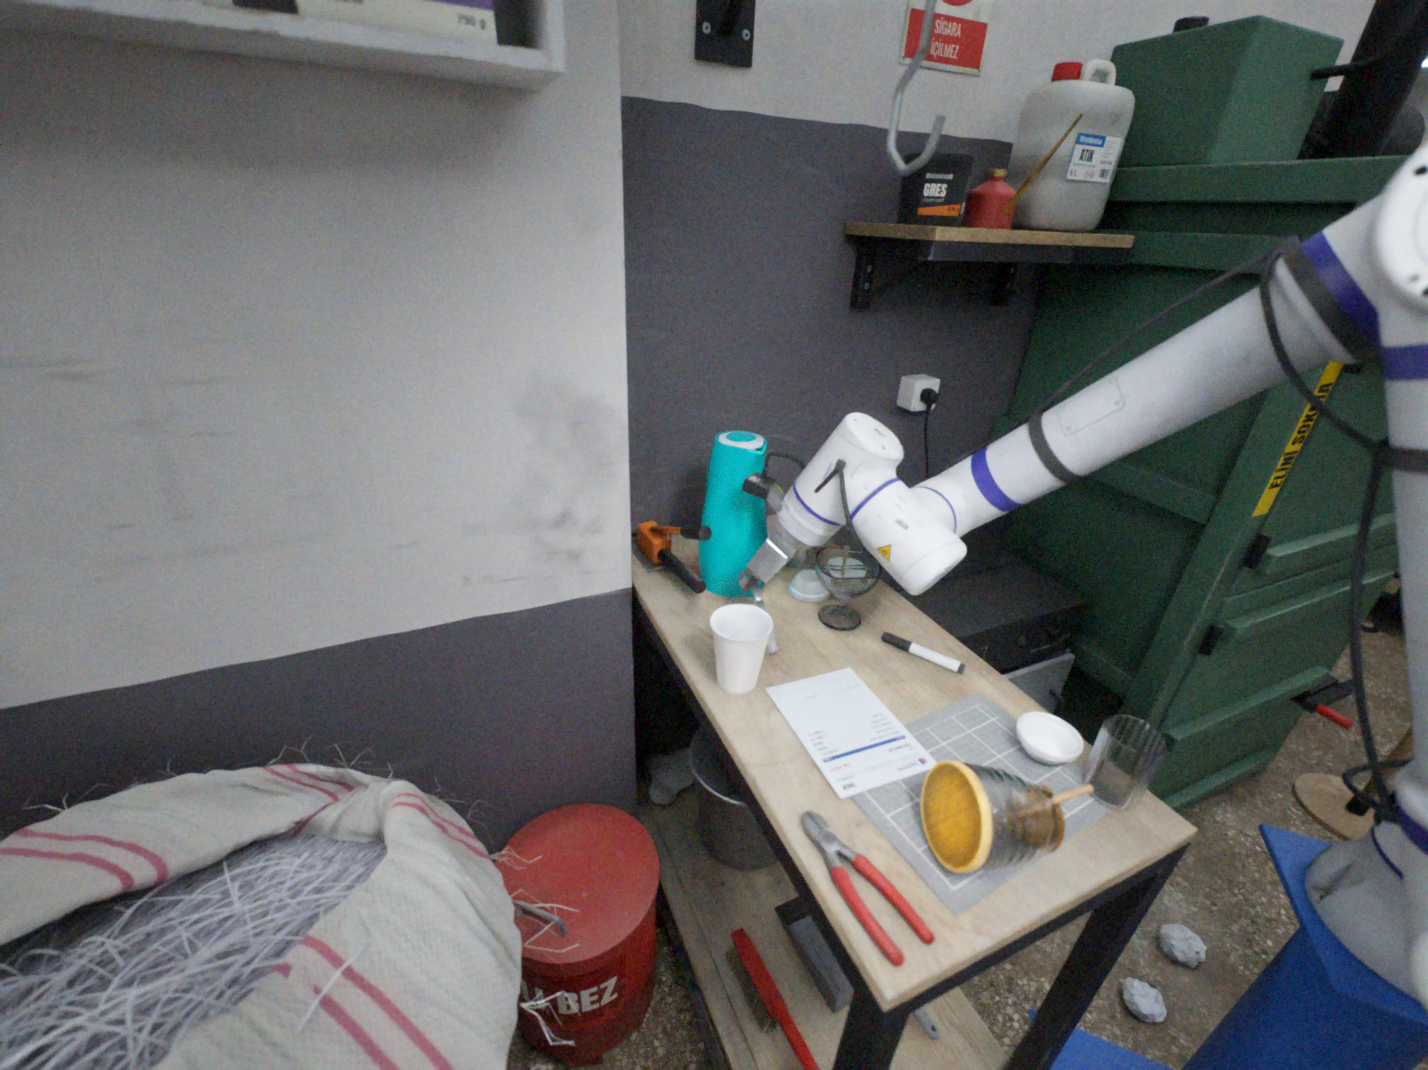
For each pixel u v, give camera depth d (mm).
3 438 687
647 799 1540
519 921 1068
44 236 631
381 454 854
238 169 668
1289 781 1939
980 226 1158
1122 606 1443
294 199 698
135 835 770
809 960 1194
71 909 659
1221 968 1433
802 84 1071
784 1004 1097
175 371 722
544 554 1025
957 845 642
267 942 672
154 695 872
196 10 517
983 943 603
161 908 726
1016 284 1464
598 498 1020
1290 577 1343
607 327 903
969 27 1144
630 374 1175
